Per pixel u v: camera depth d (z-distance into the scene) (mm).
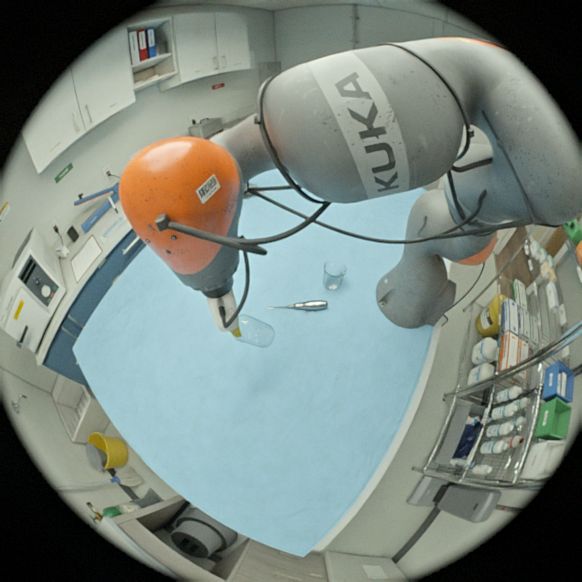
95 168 839
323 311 739
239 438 517
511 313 846
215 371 630
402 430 512
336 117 97
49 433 399
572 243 325
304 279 809
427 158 106
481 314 1260
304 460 482
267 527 335
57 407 711
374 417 543
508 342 756
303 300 763
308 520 355
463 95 77
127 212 159
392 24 640
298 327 710
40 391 609
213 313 328
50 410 596
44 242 602
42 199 514
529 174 82
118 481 594
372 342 674
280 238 202
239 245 188
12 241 345
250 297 772
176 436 500
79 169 714
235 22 615
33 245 409
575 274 428
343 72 82
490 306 1144
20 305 321
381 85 78
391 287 676
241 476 446
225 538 544
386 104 84
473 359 1137
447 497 564
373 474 439
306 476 451
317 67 88
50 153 333
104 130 724
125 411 517
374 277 809
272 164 239
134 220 165
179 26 378
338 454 488
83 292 739
